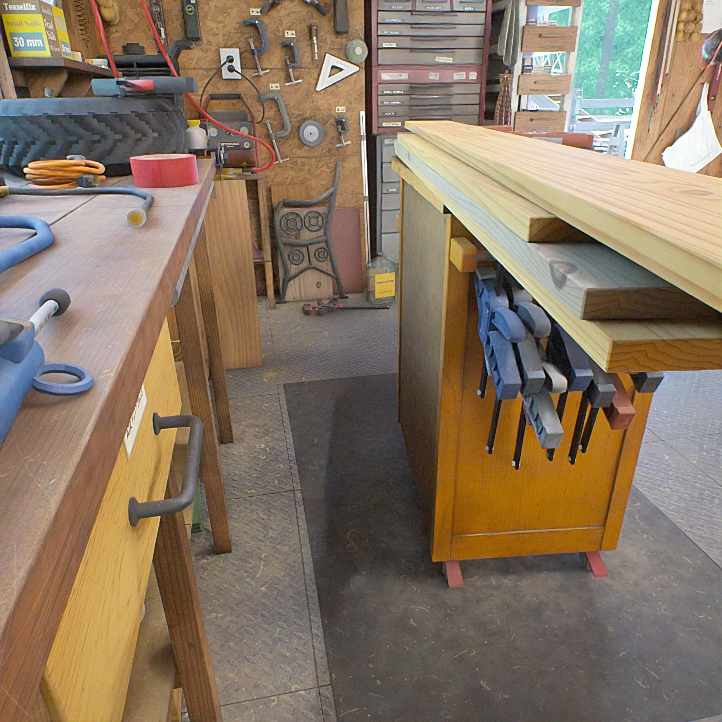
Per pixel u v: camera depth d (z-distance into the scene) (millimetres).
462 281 966
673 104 4081
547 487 1182
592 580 1288
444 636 1159
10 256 491
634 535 1418
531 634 1160
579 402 1096
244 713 1018
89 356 327
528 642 1143
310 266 3066
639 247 277
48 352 333
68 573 210
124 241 602
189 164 1001
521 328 796
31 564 181
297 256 3059
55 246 585
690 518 1472
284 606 1234
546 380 871
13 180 1121
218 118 2655
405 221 1464
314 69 2795
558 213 392
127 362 332
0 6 1365
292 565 1343
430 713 1014
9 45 1400
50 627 190
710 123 4082
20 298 428
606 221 315
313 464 1716
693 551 1365
